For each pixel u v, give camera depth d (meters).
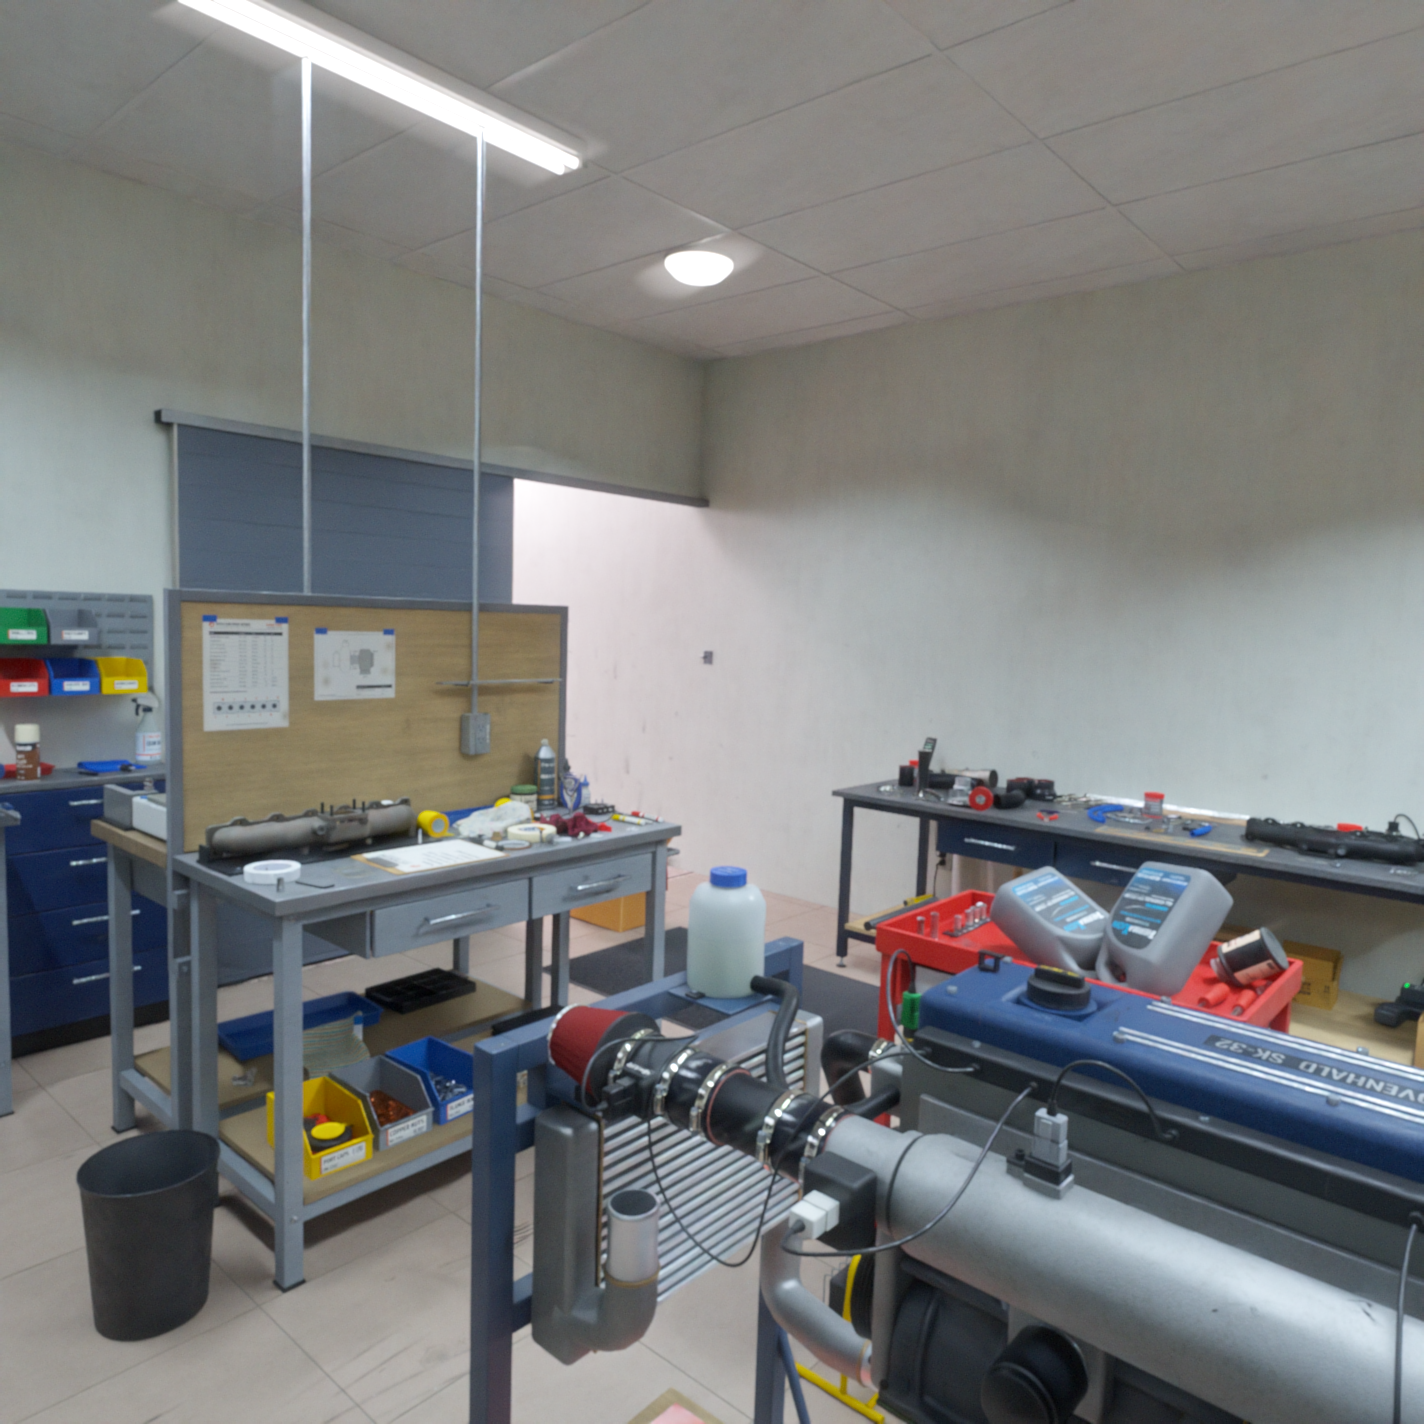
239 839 2.394
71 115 3.156
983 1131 1.042
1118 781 4.461
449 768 3.086
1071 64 2.684
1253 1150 0.862
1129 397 4.357
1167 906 1.954
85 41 2.734
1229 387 4.099
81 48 2.770
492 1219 1.261
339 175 3.527
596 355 5.305
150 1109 2.757
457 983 3.584
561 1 2.484
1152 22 2.488
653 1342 2.148
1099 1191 0.965
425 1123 2.583
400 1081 2.681
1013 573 4.736
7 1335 2.105
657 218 3.811
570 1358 1.263
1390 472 3.757
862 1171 0.945
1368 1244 0.829
